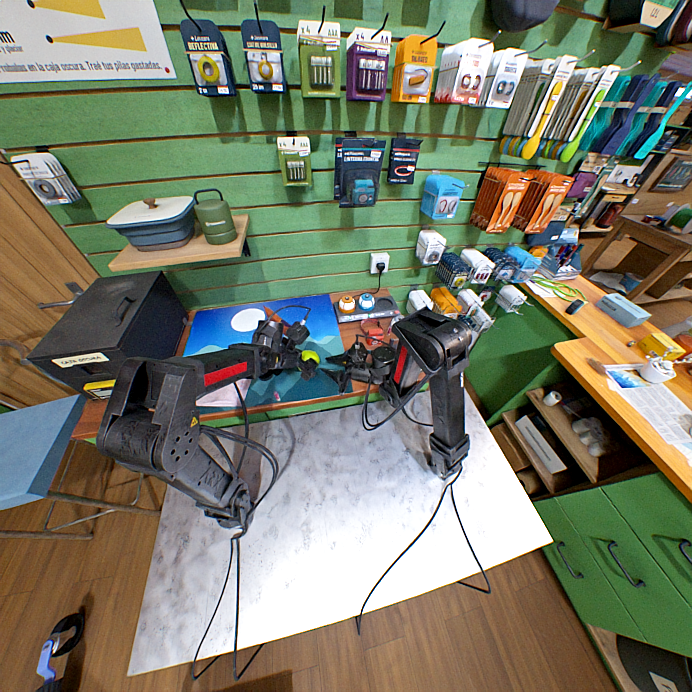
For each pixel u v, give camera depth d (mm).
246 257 872
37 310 834
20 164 489
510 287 1195
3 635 817
